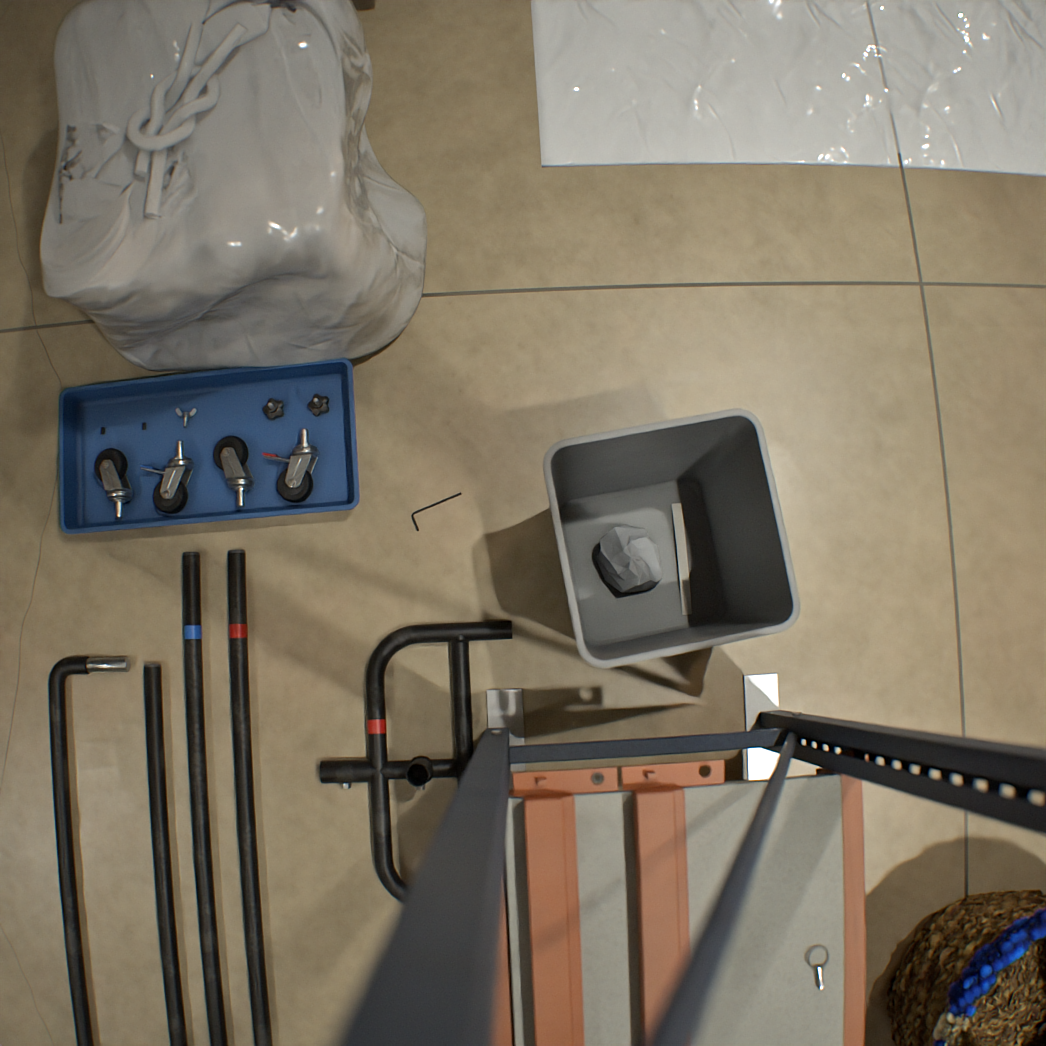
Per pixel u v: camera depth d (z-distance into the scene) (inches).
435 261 60.46
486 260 60.47
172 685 57.45
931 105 61.95
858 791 43.30
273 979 55.41
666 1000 11.62
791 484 58.87
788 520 58.62
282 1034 55.00
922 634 57.82
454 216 60.81
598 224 60.76
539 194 60.99
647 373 59.65
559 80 61.95
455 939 12.12
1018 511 58.70
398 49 62.26
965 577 58.22
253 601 58.04
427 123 61.59
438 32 62.41
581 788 42.78
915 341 59.95
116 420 59.15
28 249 60.68
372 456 59.04
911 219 60.92
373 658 56.69
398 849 56.38
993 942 45.01
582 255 60.52
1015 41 62.73
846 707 57.33
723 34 62.45
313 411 58.84
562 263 60.45
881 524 58.60
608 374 59.63
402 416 59.32
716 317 60.07
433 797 56.74
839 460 59.05
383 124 61.58
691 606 57.83
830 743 47.48
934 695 57.39
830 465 59.01
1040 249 60.78
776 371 59.68
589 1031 41.58
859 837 43.05
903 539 58.49
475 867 16.76
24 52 62.53
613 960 41.98
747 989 41.79
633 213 60.86
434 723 57.24
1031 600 58.05
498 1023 42.08
